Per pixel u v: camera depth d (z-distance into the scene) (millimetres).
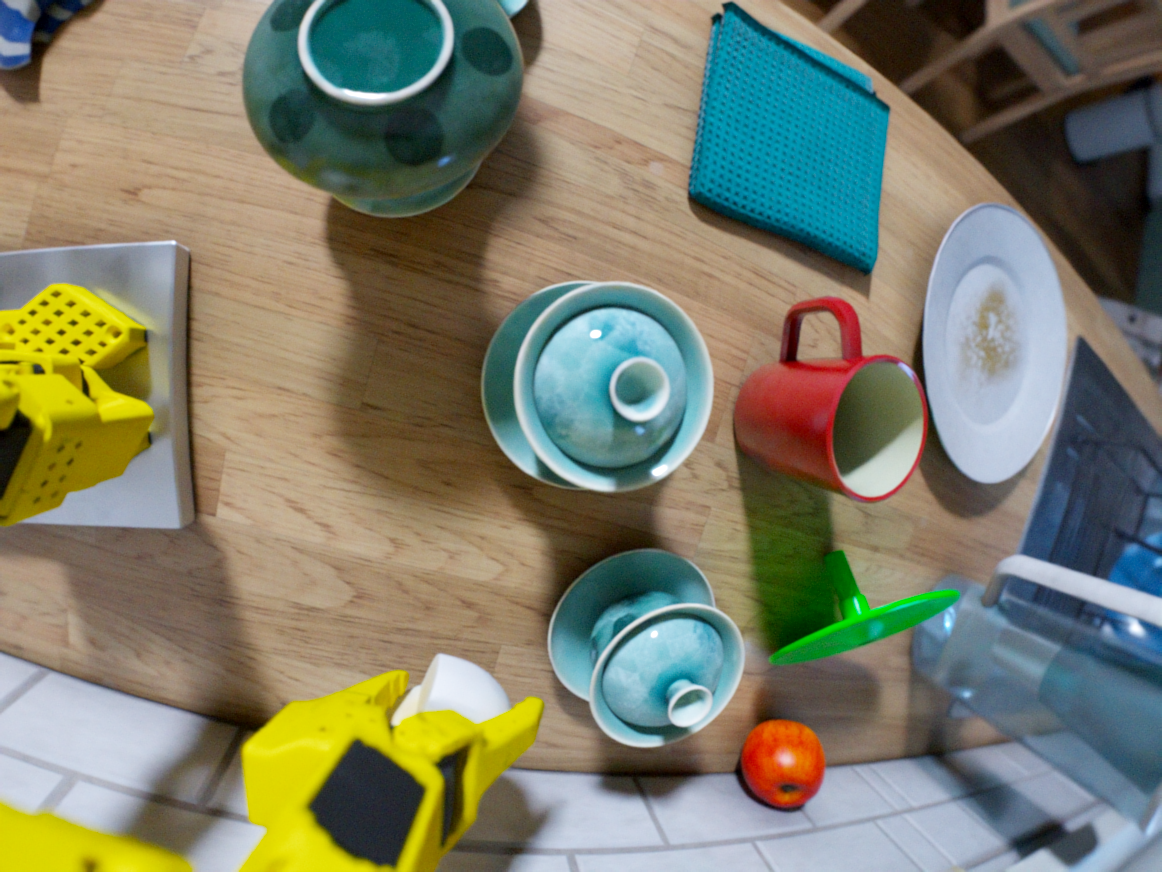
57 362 151
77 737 196
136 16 171
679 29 250
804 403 241
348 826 84
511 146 246
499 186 249
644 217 273
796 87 268
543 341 204
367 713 140
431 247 248
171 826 180
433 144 157
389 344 253
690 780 362
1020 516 433
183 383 223
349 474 262
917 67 1257
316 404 250
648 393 198
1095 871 317
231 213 216
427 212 243
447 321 259
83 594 230
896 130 303
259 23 131
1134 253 1820
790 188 281
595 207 265
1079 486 441
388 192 164
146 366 206
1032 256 346
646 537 316
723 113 259
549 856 254
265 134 144
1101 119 1330
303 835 75
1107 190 1664
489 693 196
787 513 341
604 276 275
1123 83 1596
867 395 274
